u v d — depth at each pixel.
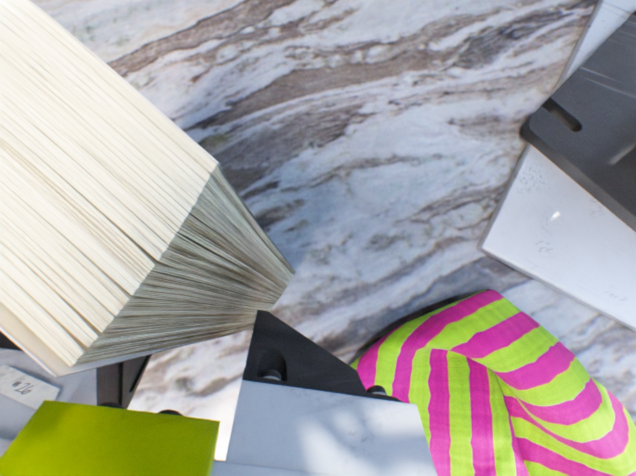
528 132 0.241
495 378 0.217
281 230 0.245
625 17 0.263
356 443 0.084
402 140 0.257
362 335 0.233
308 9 0.275
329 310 0.236
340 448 0.082
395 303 0.237
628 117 0.239
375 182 0.251
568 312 0.236
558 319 0.235
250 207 0.248
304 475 0.074
